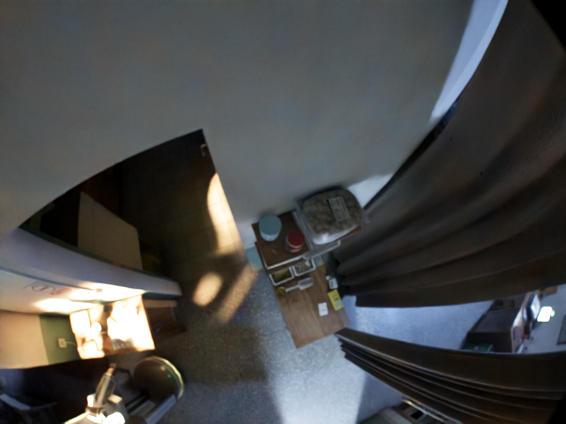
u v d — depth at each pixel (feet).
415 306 3.470
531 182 0.811
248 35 0.729
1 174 0.546
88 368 5.666
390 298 4.576
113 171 9.053
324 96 1.267
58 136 0.703
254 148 1.574
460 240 2.100
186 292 7.302
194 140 10.046
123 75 0.662
